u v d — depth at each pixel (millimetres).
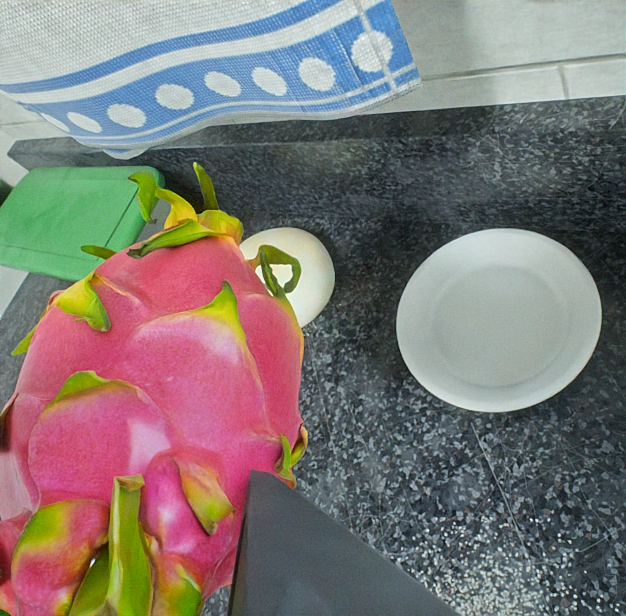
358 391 299
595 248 275
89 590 83
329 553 77
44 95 183
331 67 148
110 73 170
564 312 260
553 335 258
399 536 251
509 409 240
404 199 319
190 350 113
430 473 259
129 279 127
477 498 244
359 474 275
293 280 181
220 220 174
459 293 293
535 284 275
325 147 300
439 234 325
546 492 232
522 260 282
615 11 188
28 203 450
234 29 148
